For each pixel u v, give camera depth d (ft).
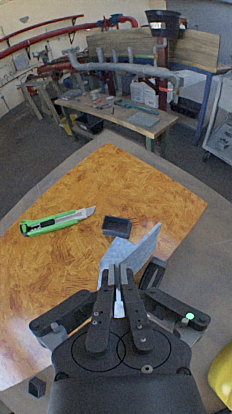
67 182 1.273
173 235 0.978
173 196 1.106
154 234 0.681
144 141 5.142
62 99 3.960
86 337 0.225
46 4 3.486
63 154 5.315
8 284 0.910
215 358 0.556
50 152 5.502
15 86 8.716
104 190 1.191
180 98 5.009
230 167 4.316
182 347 0.213
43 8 3.771
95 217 1.095
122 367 0.182
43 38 6.304
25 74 8.359
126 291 0.393
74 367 0.174
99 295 0.377
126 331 0.268
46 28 5.961
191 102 4.847
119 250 0.960
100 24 7.402
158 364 0.184
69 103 3.674
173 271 0.882
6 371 0.531
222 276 0.817
